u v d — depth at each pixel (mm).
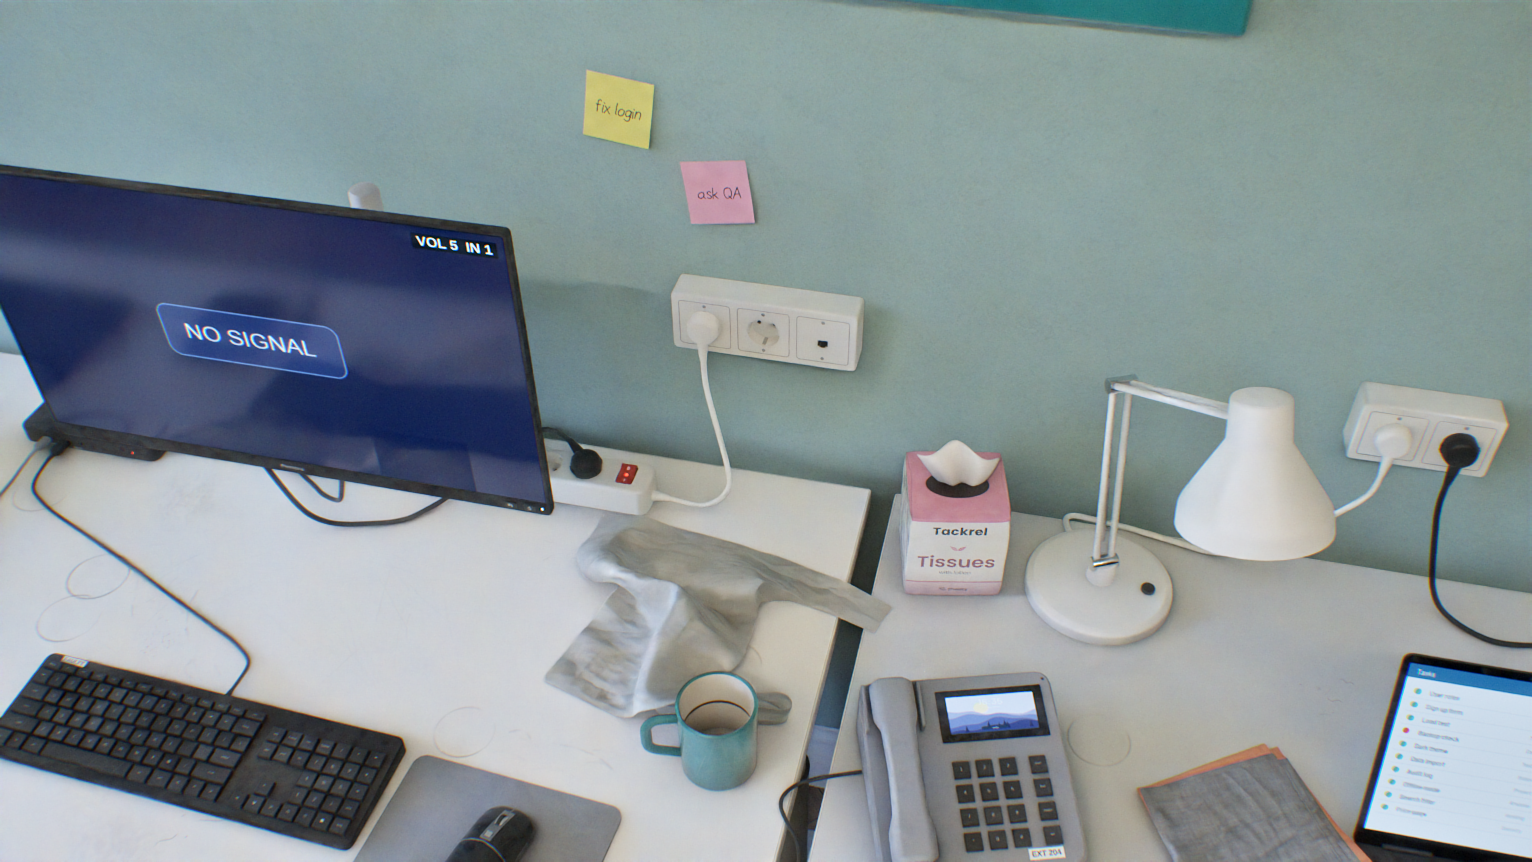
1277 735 1383
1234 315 1435
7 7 1532
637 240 1551
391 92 1492
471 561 1569
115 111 1599
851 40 1328
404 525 1614
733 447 1735
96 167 1665
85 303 1368
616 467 1634
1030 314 1495
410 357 1313
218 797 1308
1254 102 1275
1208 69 1265
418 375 1327
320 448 1435
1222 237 1378
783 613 1509
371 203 1493
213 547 1584
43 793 1323
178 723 1363
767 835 1293
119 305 1359
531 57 1423
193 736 1351
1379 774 1247
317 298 1289
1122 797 1326
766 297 1530
